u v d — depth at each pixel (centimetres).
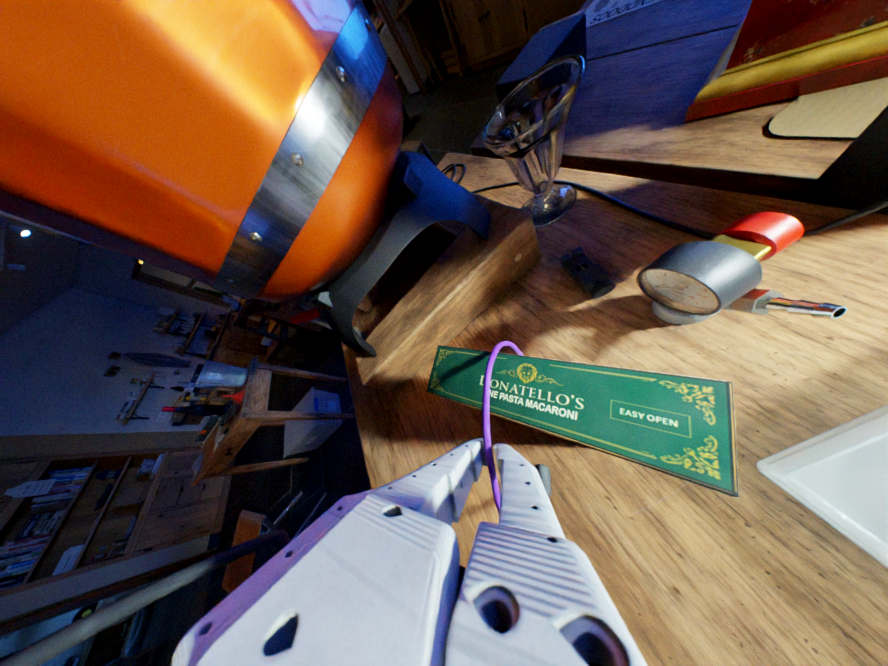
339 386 204.0
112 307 325.6
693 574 12.4
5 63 6.9
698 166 23.1
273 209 12.2
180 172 10.1
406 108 370.6
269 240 13.3
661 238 18.7
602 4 40.7
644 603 13.2
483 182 37.2
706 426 6.6
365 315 48.8
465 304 25.5
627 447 7.6
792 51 18.5
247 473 284.6
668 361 16.0
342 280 22.3
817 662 9.6
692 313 12.1
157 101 8.6
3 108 7.4
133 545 226.7
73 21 6.9
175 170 10.0
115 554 234.8
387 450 31.1
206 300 396.3
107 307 321.0
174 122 9.1
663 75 28.7
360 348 27.0
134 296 345.7
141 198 10.5
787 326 13.1
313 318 34.1
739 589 11.4
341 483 156.4
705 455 6.5
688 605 12.2
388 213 20.3
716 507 12.7
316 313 32.8
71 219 11.2
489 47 199.6
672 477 14.1
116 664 254.2
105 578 204.1
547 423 9.4
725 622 11.3
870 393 10.8
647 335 17.2
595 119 33.4
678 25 29.6
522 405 10.3
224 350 354.8
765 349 13.4
